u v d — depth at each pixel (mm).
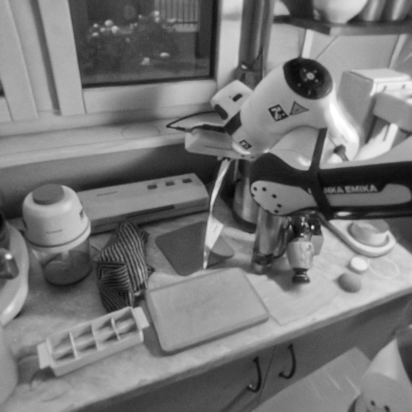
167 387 694
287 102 444
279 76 442
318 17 942
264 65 1028
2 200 825
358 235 925
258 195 470
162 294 757
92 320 681
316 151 428
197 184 1039
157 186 1023
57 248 707
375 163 352
